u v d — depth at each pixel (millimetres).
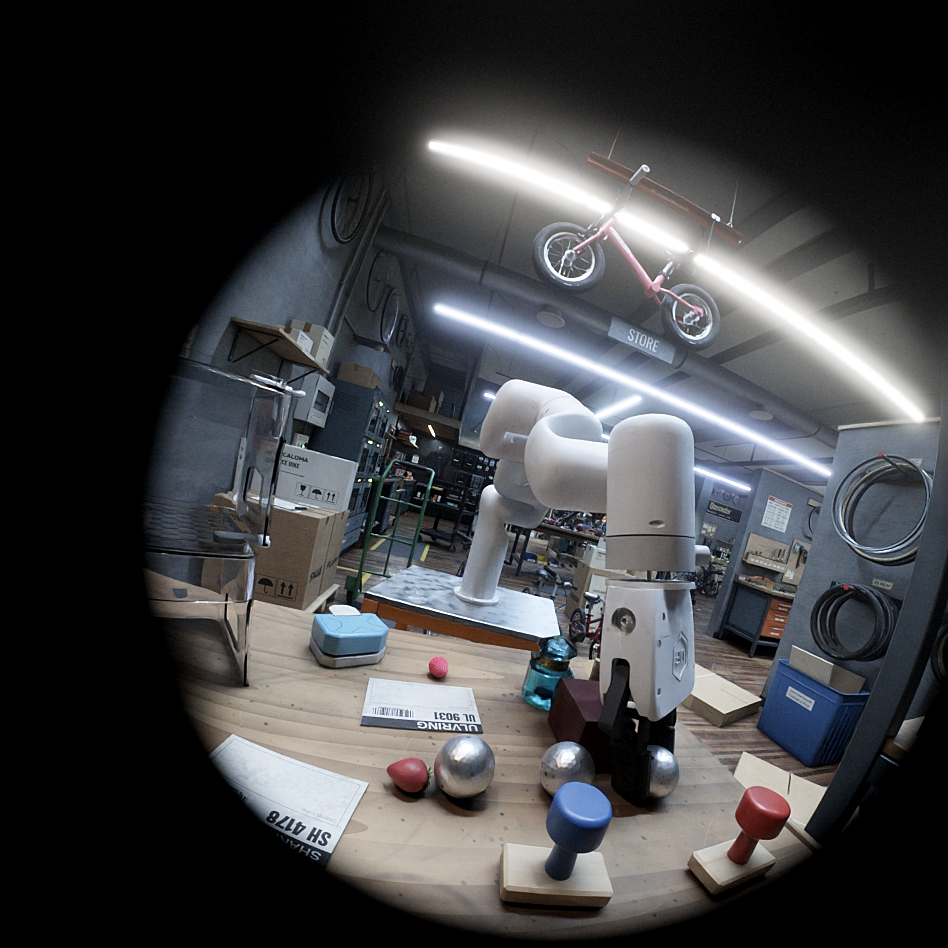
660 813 267
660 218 3014
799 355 4479
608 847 223
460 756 229
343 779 216
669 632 271
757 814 197
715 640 4647
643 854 222
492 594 963
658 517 279
